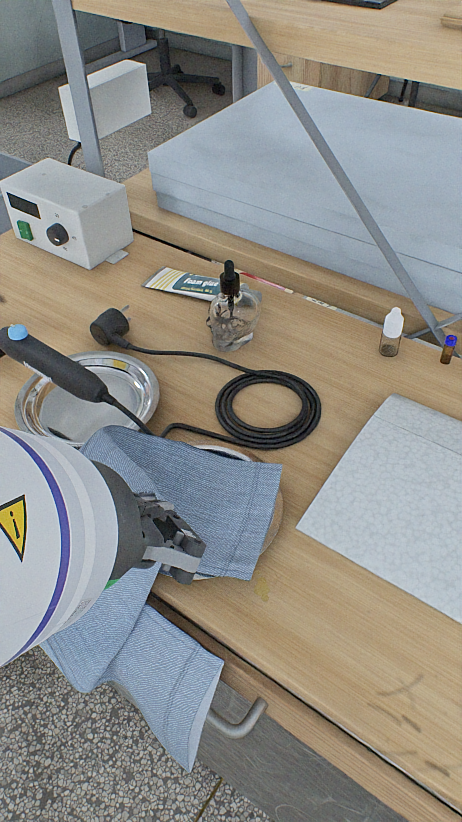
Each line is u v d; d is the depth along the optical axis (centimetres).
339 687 46.7
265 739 59.8
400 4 70.9
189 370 71.2
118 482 33.3
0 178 193.2
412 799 43.6
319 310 78.4
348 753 45.8
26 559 21.1
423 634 49.3
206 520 56.5
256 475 58.6
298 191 85.5
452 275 77.2
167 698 50.6
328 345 73.7
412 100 278.3
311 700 46.7
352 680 47.0
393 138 96.4
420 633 49.4
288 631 49.7
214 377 70.3
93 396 57.3
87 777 109.4
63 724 115.4
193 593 52.1
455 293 78.4
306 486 59.5
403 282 76.6
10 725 115.5
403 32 64.2
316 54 67.8
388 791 45.5
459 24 63.7
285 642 49.1
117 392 68.8
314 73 259.5
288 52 69.5
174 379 70.2
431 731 44.5
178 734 50.7
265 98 108.7
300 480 60.0
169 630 50.6
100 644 50.5
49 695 119.0
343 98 107.9
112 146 287.4
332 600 51.4
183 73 340.4
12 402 68.2
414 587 51.7
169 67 313.7
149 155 95.1
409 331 82.3
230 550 53.2
